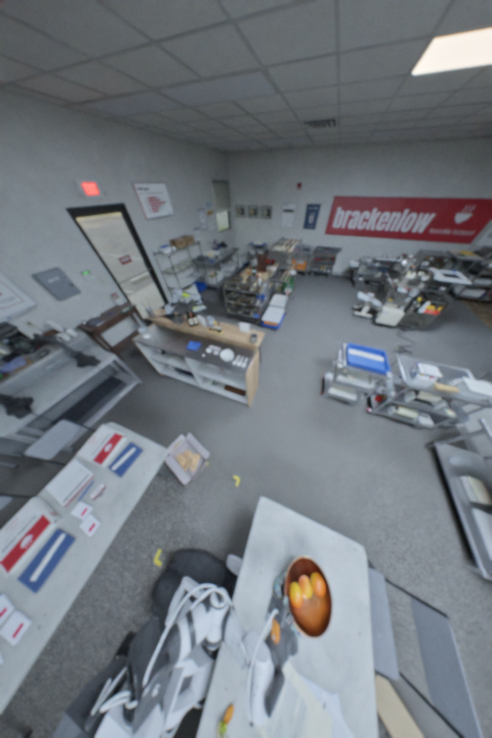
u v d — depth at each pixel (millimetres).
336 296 4844
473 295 4460
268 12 885
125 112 2099
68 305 2437
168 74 1397
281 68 1330
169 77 1437
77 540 1053
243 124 2572
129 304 3009
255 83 1507
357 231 4947
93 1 838
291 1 841
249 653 569
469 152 3454
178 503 1715
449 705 736
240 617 862
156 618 617
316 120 2392
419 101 1868
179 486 1812
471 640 1191
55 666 1138
